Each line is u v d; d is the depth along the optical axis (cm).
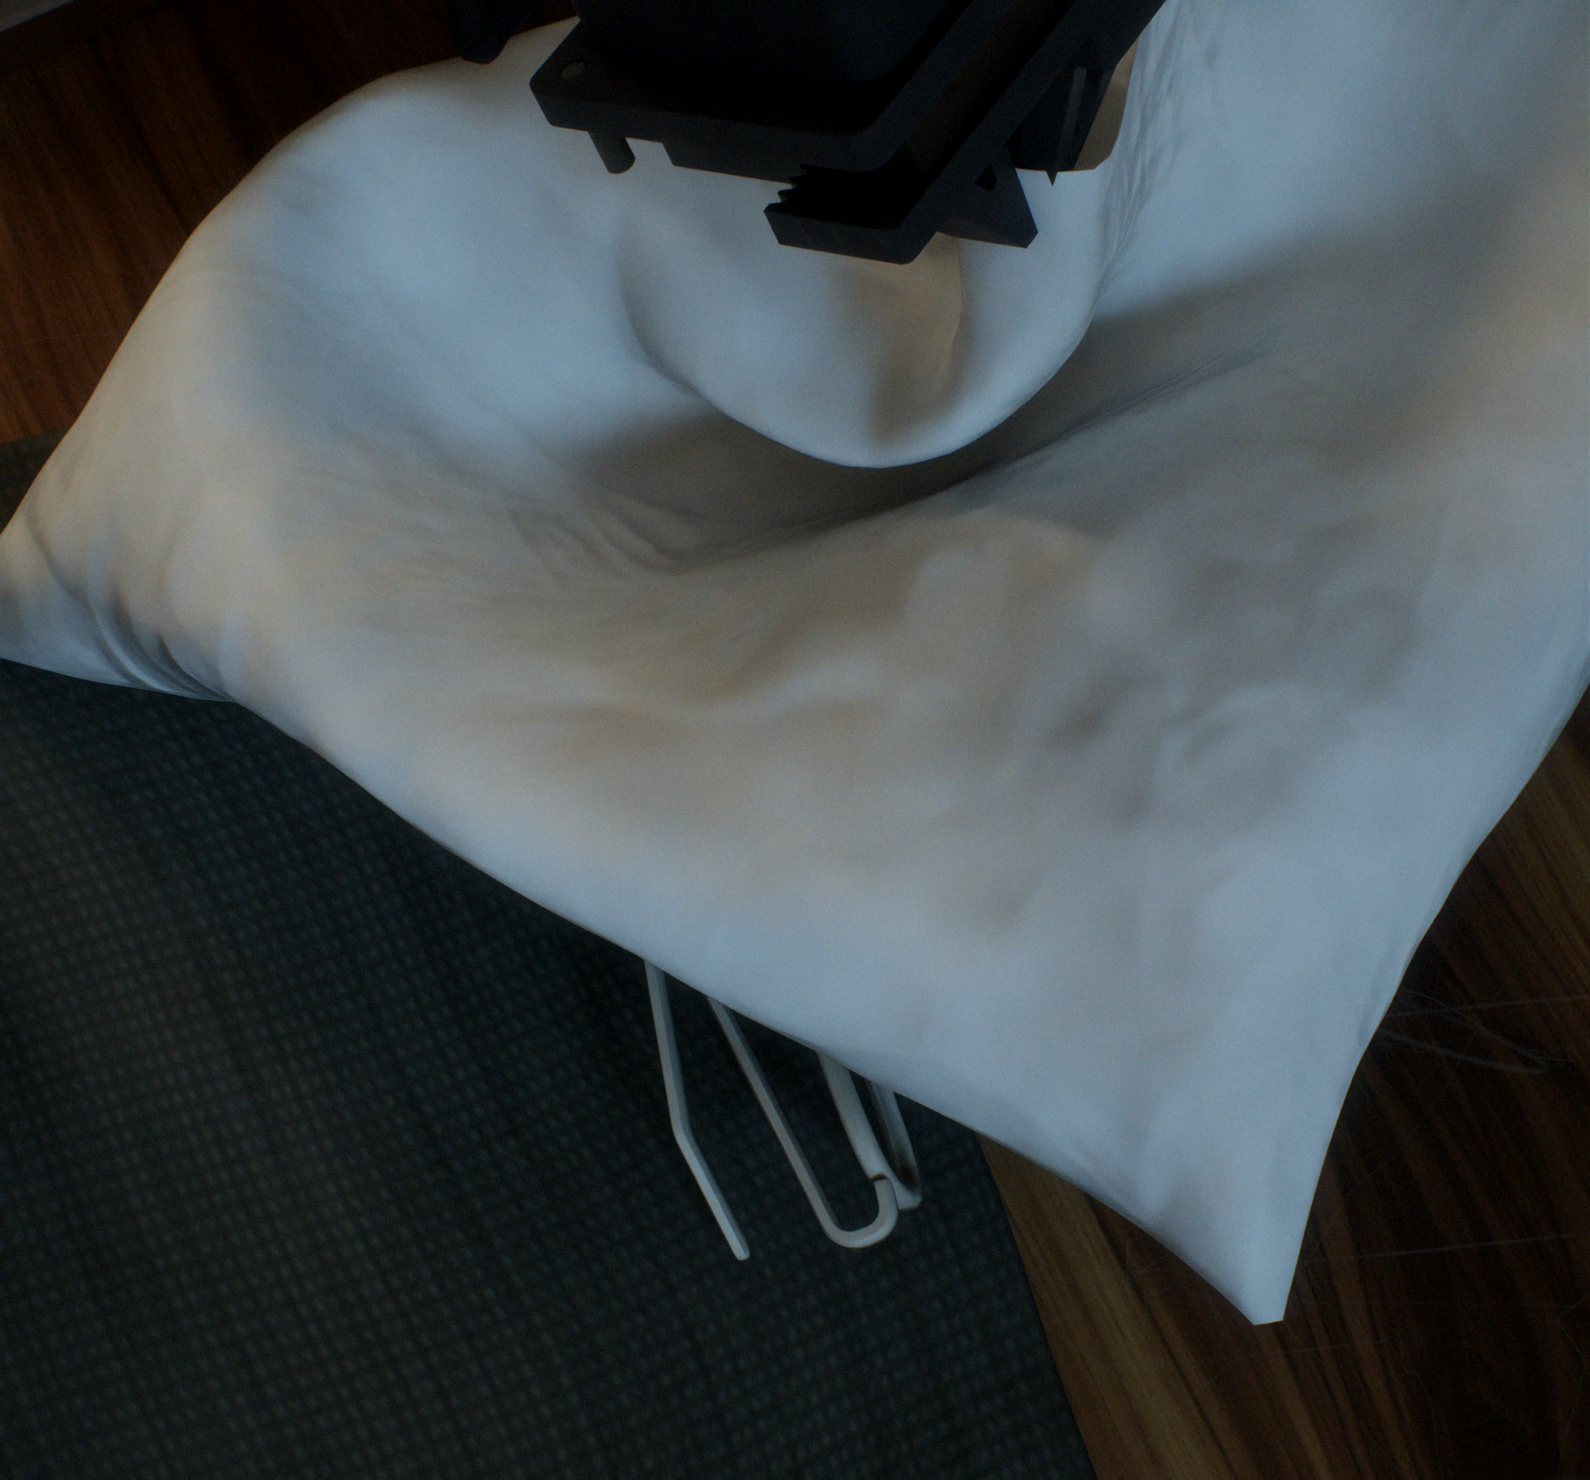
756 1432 65.2
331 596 62.4
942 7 53.2
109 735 69.8
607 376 70.3
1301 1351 66.8
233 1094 67.0
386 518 65.2
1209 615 61.3
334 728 61.1
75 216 74.6
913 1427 65.4
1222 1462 65.8
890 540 64.6
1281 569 61.9
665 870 59.8
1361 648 60.8
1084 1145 59.4
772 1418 65.3
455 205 69.2
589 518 69.0
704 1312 66.0
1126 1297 66.9
